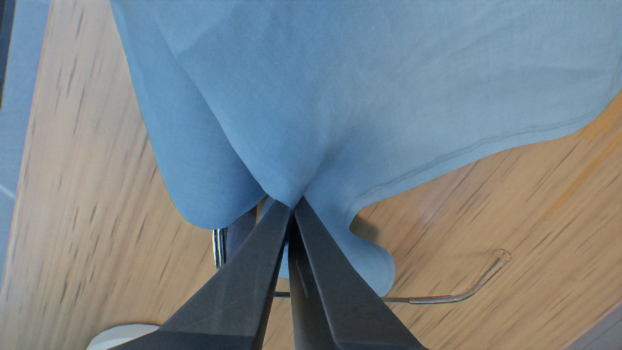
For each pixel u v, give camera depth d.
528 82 0.144
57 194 0.189
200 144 0.118
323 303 0.071
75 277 0.216
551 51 0.128
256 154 0.099
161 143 0.123
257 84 0.093
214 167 0.122
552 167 0.182
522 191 0.189
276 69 0.094
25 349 0.247
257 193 0.139
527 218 0.197
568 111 0.156
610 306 0.228
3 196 0.347
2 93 0.301
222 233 0.136
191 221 0.132
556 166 0.182
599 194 0.190
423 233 0.201
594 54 0.130
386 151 0.166
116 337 0.223
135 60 0.112
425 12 0.111
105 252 0.207
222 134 0.117
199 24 0.089
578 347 1.730
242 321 0.064
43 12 0.273
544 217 0.196
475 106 0.158
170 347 0.052
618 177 0.185
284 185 0.100
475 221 0.197
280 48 0.093
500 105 0.157
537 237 0.203
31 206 0.193
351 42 0.103
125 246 0.205
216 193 0.127
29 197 0.190
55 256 0.209
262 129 0.096
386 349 0.061
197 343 0.055
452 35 0.122
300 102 0.098
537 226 0.199
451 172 0.184
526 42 0.125
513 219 0.197
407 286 0.219
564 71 0.137
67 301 0.225
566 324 0.235
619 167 0.183
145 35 0.104
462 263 0.211
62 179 0.185
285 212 0.100
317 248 0.087
